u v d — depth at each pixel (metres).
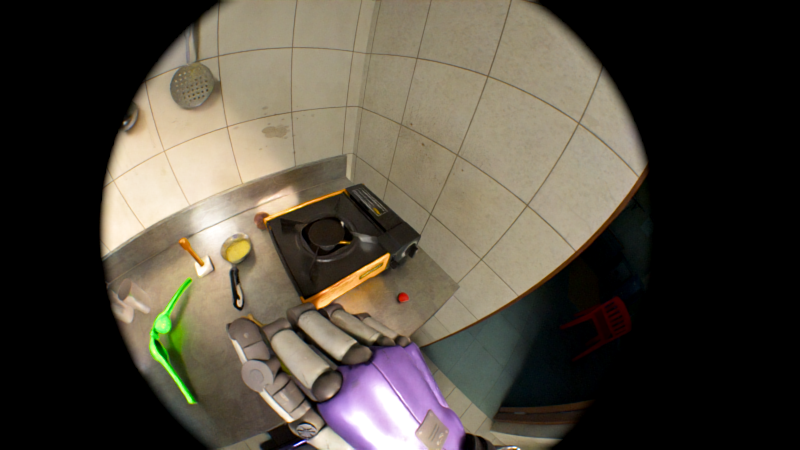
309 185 0.692
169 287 0.314
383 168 0.636
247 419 0.195
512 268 0.391
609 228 1.728
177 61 0.151
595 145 0.161
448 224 0.512
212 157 0.385
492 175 0.357
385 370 0.129
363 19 0.349
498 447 0.093
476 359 1.105
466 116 0.343
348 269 0.401
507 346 1.180
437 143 0.434
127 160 0.176
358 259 0.423
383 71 0.444
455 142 0.395
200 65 0.186
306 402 0.108
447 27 0.249
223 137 0.375
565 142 0.207
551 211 0.276
